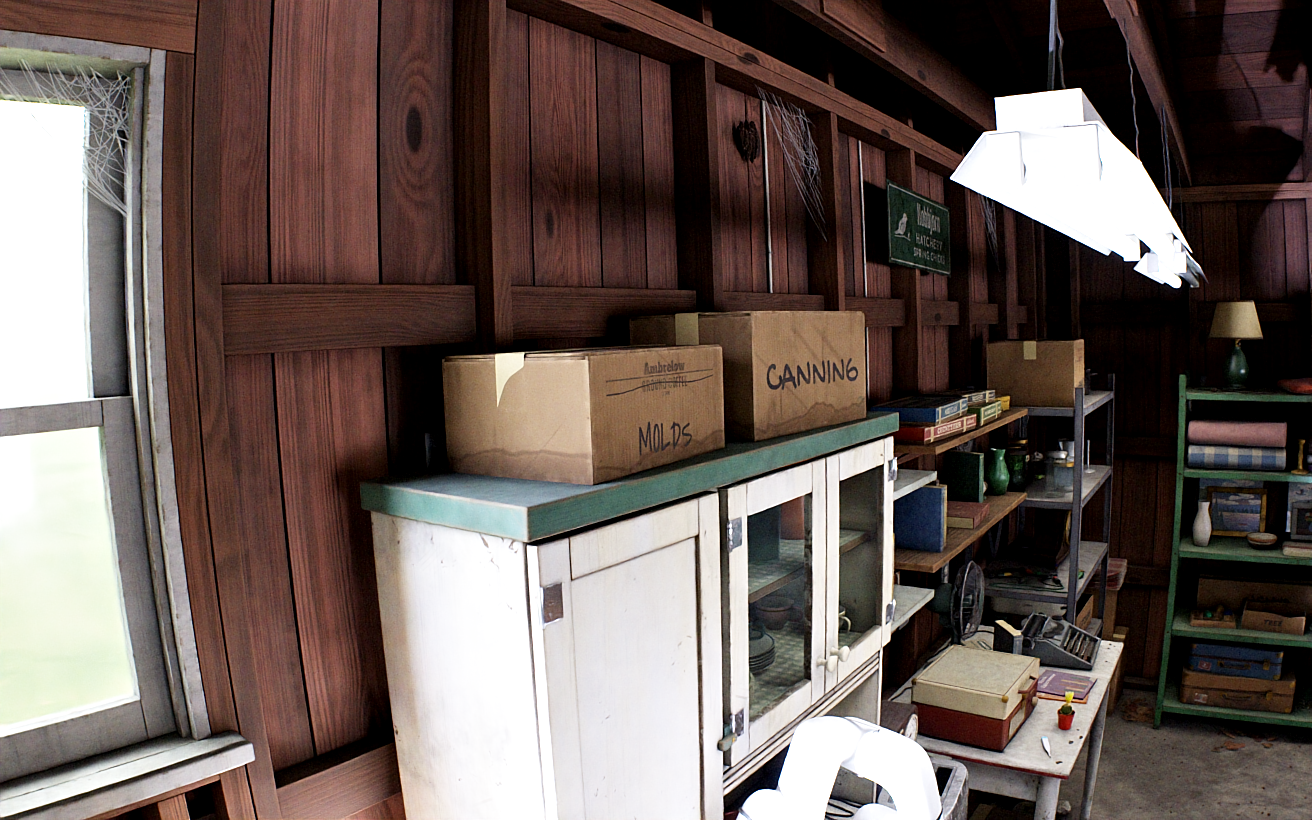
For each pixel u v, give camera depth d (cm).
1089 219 116.5
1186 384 377.9
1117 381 407.9
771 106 215.5
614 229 166.7
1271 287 355.6
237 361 105.8
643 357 112.2
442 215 132.7
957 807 148.9
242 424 106.6
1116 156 91.0
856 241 257.1
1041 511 356.8
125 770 82.0
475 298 132.8
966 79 253.8
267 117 107.5
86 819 79.1
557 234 154.0
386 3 121.4
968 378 325.9
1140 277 396.2
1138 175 94.1
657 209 177.5
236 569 96.7
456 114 132.8
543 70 149.6
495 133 129.1
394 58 123.5
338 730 117.9
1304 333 347.2
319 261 115.4
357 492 121.4
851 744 121.4
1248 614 335.0
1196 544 349.6
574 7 143.1
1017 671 230.6
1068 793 312.3
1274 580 347.7
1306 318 342.6
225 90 102.0
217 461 94.9
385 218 124.0
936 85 229.3
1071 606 299.1
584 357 102.7
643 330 150.4
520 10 143.0
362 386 121.9
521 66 145.1
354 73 118.1
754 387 136.7
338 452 118.8
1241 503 358.3
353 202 119.5
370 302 117.3
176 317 90.3
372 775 117.1
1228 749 323.0
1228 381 345.1
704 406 126.1
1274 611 340.1
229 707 95.2
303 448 114.1
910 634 284.5
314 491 115.6
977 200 364.0
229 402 105.0
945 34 316.9
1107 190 84.8
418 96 127.6
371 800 116.7
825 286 228.7
